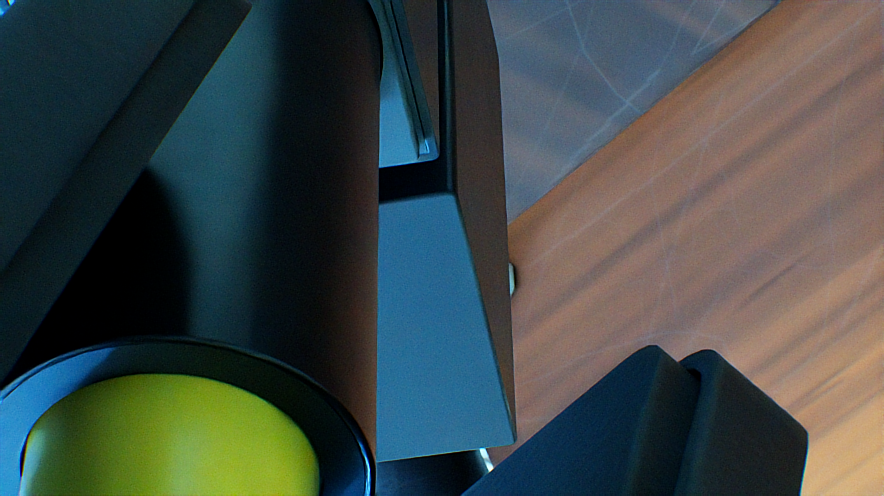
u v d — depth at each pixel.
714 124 0.359
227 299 0.091
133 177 0.079
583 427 0.096
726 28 0.251
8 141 0.074
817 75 0.350
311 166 0.100
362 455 0.094
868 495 0.331
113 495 0.087
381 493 0.379
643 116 0.368
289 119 0.101
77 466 0.089
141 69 0.081
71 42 0.079
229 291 0.092
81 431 0.090
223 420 0.090
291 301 0.093
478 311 0.129
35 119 0.075
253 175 0.097
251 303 0.092
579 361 0.366
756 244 0.350
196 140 0.098
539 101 0.253
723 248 0.354
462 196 0.125
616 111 0.257
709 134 0.359
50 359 0.090
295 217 0.097
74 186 0.077
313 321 0.093
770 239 0.349
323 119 0.102
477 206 0.132
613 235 0.367
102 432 0.089
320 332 0.093
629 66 0.252
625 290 0.363
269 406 0.092
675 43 0.251
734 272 0.352
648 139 0.366
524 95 0.251
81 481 0.088
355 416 0.093
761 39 0.357
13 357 0.070
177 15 0.084
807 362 0.341
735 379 0.094
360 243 0.100
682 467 0.089
